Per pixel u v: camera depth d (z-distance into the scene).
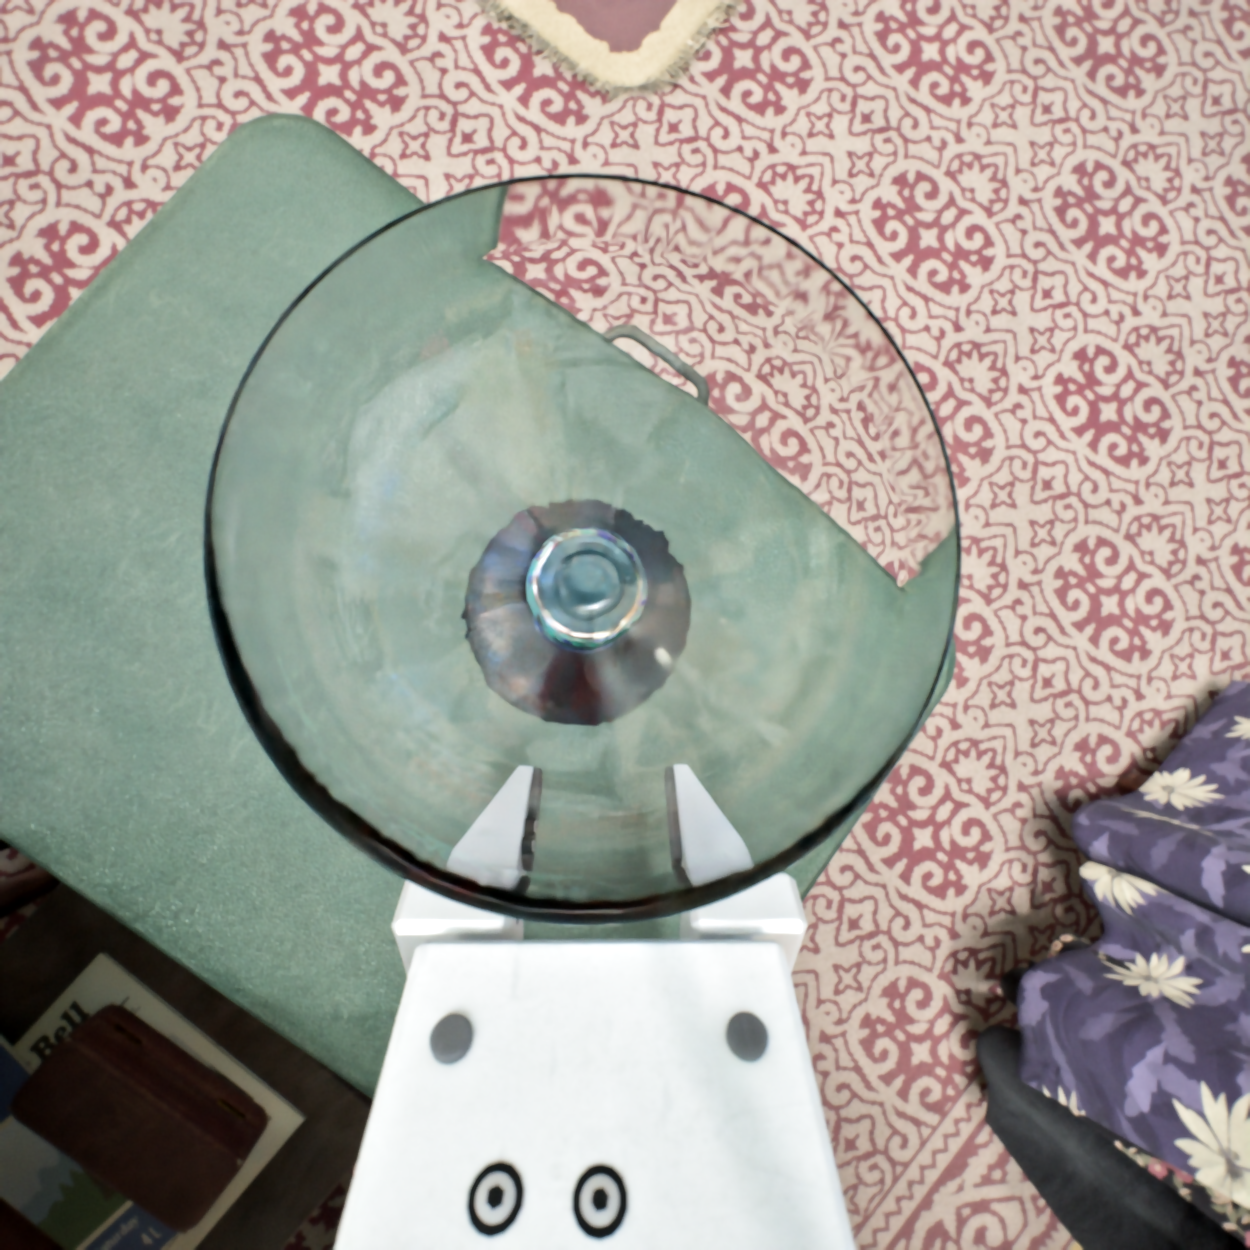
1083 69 0.809
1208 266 0.812
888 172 0.775
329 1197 0.653
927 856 0.735
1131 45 0.818
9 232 0.671
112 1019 0.468
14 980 0.484
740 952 0.099
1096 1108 0.485
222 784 0.273
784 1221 0.073
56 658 0.269
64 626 0.270
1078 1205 0.545
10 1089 0.472
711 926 0.111
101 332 0.281
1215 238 0.816
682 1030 0.090
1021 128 0.796
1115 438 0.787
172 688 0.272
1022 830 0.748
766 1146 0.079
